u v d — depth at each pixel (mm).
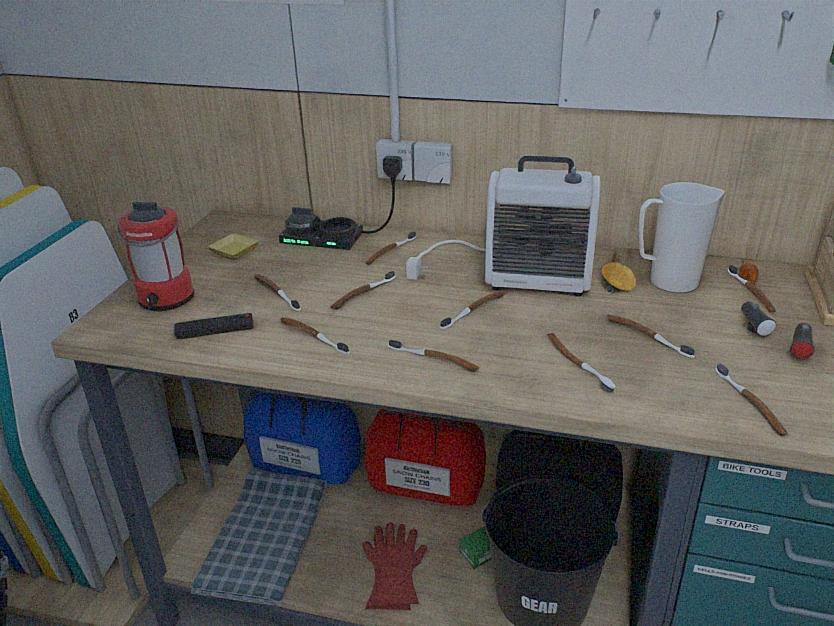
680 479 1270
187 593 1850
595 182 1461
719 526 1296
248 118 1816
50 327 1731
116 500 2054
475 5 1549
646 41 1490
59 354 1462
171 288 1521
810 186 1565
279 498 2037
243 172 1897
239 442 2410
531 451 1873
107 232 2112
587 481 1856
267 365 1369
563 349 1371
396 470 1990
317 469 2057
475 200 1772
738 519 1278
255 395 2099
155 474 2223
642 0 1455
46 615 1958
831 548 1258
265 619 1956
